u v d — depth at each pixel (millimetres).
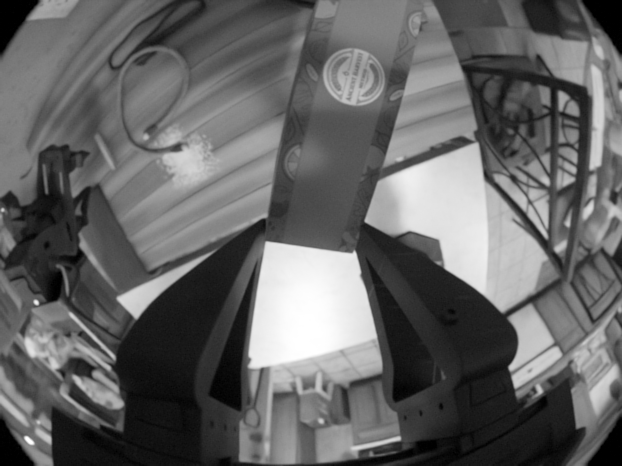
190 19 236
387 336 80
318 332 705
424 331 56
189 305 53
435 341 51
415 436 53
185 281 61
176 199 405
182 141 352
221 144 359
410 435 56
